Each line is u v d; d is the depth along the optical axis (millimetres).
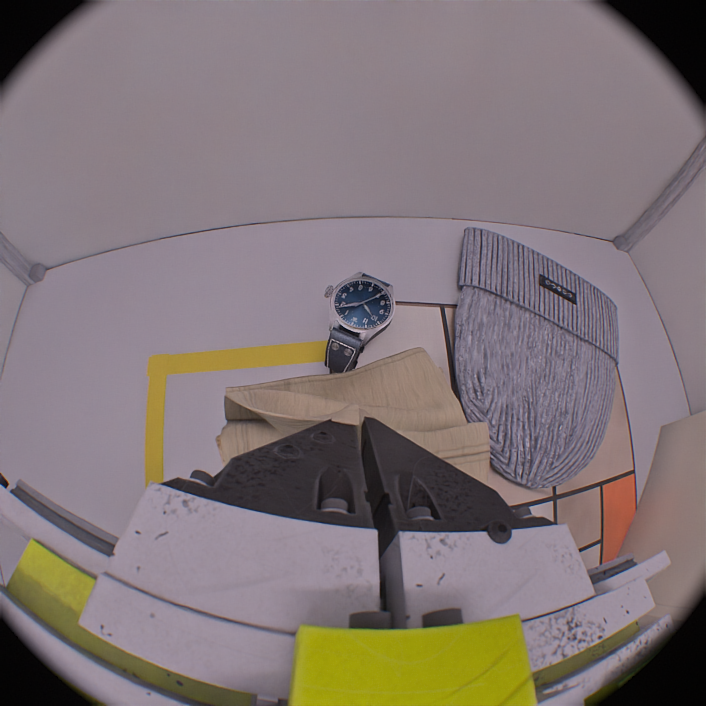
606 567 50
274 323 253
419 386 223
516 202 294
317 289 268
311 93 176
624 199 266
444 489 67
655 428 232
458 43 135
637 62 92
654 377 259
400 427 199
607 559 175
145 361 231
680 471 162
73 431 199
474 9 105
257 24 115
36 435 190
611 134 182
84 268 268
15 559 130
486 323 242
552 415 213
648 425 233
